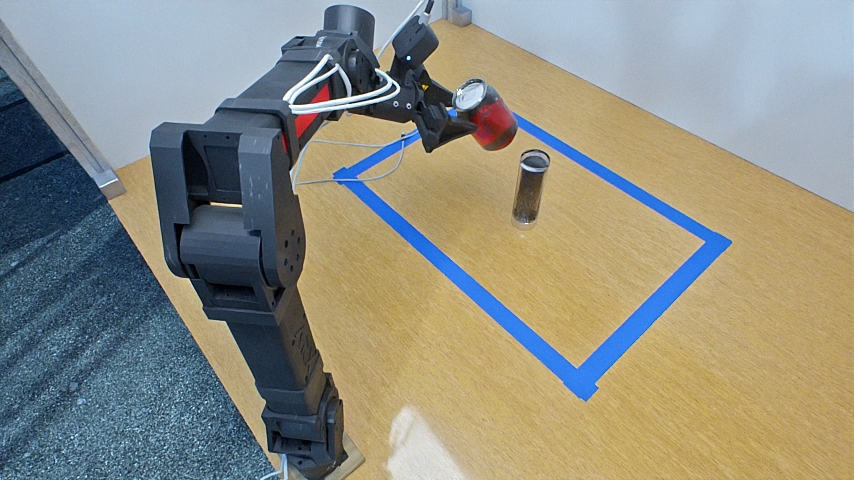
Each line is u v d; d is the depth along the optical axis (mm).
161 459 1315
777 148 890
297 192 938
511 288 782
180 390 1434
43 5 775
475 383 685
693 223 852
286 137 372
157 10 880
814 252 804
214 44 979
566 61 1144
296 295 425
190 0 905
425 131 595
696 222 853
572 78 1140
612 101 1079
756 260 799
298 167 576
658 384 675
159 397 1424
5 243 1821
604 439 632
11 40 743
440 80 1156
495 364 702
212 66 1002
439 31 1298
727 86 898
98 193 1970
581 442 631
